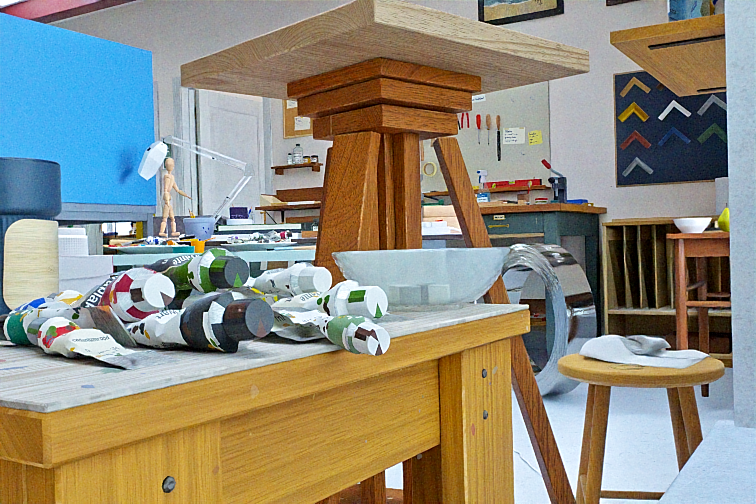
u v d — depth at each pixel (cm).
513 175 519.8
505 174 522.7
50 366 35.0
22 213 58.6
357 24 86.7
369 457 48.0
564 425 301.5
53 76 314.4
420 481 63.5
